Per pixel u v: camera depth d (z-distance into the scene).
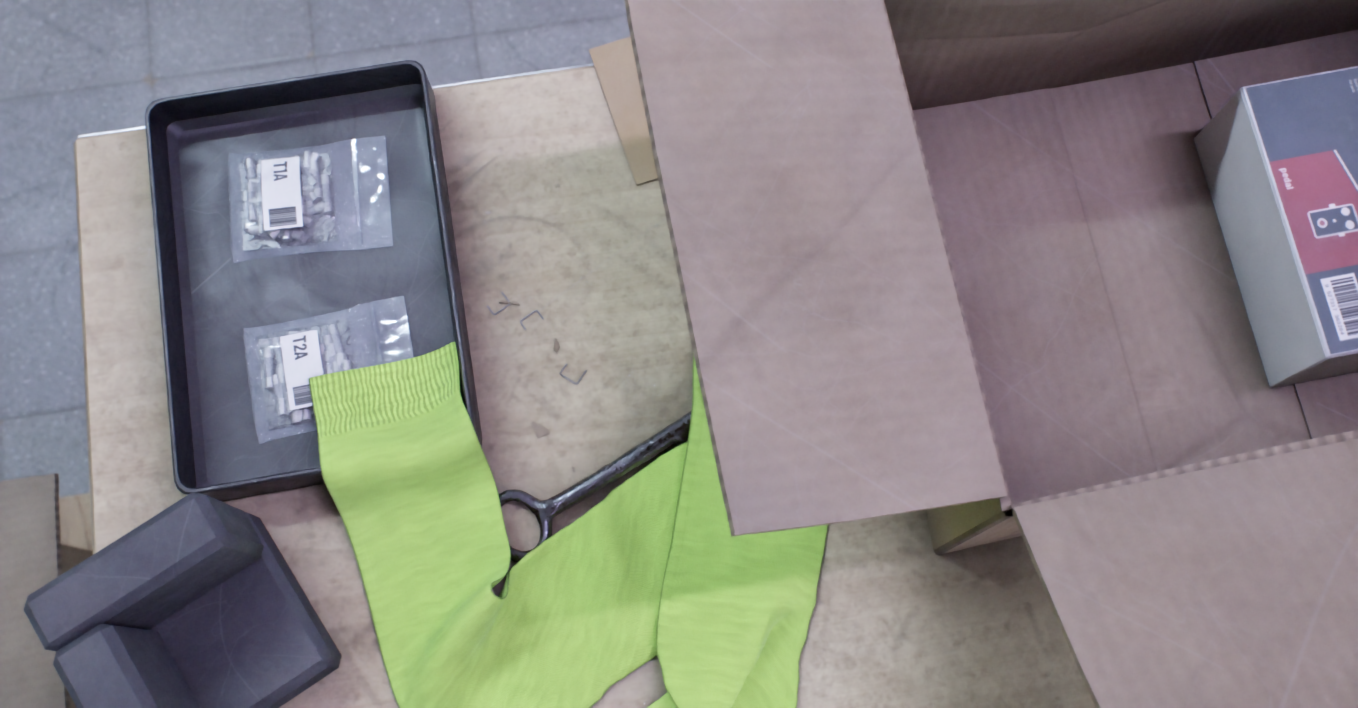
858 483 0.487
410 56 1.670
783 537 0.641
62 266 1.598
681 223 0.496
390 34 1.678
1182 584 0.474
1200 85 0.704
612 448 0.657
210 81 1.660
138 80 1.659
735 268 0.497
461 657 0.610
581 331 0.672
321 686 0.627
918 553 0.645
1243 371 0.665
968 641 0.635
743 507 0.473
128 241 0.682
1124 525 0.492
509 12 1.687
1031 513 0.500
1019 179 0.688
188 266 0.674
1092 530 0.492
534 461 0.655
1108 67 0.691
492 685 0.625
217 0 1.688
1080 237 0.681
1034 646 0.634
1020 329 0.668
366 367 0.653
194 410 0.653
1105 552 0.485
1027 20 0.620
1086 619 0.468
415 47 1.673
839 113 0.534
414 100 0.698
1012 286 0.674
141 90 1.656
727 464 0.475
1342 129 0.631
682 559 0.639
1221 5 0.646
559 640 0.631
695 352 0.485
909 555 0.645
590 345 0.670
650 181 0.692
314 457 0.650
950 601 0.639
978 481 0.504
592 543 0.635
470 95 0.703
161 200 0.662
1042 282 0.674
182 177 0.686
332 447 0.629
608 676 0.626
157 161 0.666
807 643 0.634
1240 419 0.659
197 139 0.692
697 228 0.497
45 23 1.678
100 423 0.658
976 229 0.681
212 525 0.562
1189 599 0.469
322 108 0.696
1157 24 0.652
